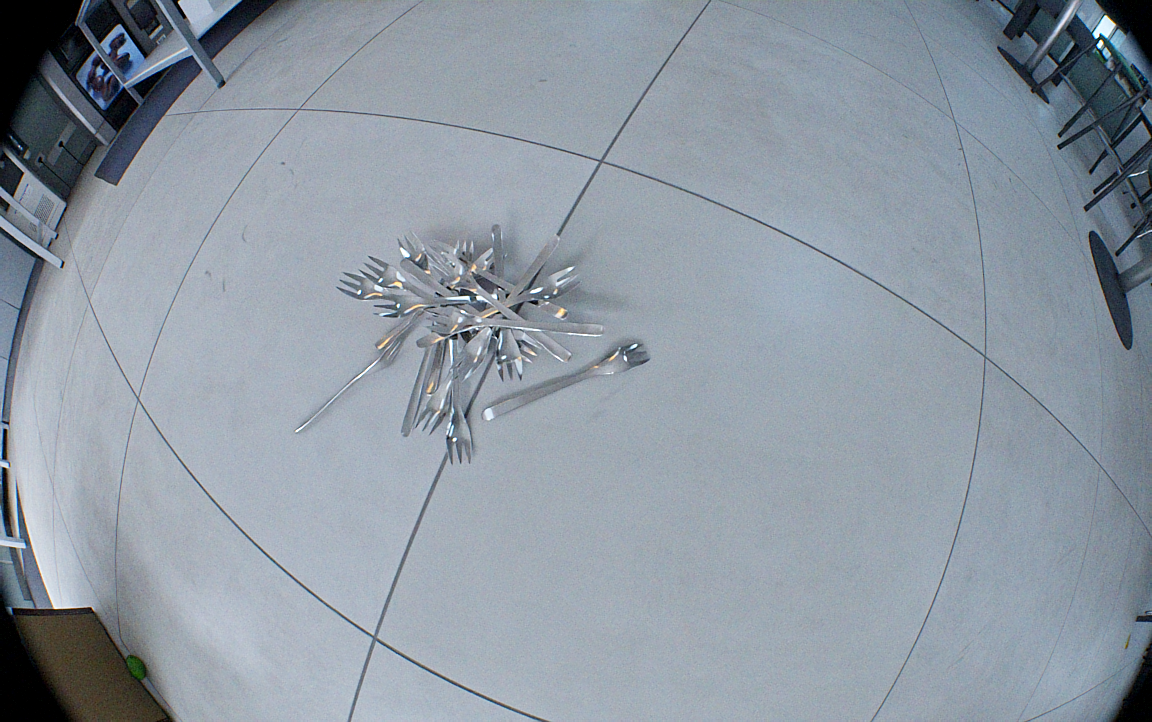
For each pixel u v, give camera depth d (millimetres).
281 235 496
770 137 534
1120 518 339
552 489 416
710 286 470
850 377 444
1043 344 459
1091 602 294
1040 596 338
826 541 398
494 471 420
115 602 310
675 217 493
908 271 482
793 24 647
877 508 405
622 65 572
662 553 399
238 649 340
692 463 422
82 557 317
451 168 515
